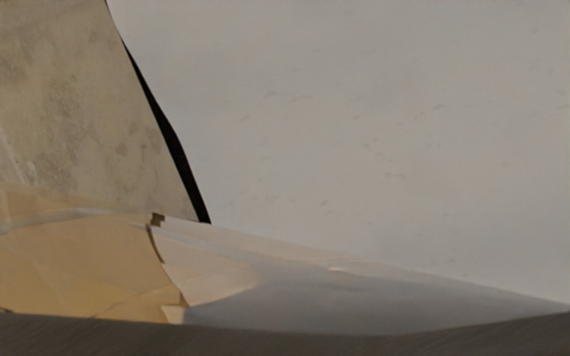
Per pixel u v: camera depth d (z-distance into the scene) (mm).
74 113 647
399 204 714
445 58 684
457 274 725
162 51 722
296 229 741
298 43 699
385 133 709
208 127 745
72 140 637
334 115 717
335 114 716
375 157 716
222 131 744
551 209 685
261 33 701
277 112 728
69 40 664
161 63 727
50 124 622
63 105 639
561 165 675
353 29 686
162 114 1171
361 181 722
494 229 700
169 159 735
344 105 713
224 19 702
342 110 714
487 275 721
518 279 716
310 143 727
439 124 697
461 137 695
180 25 710
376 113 707
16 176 580
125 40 723
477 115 688
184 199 738
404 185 712
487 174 692
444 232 709
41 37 638
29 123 604
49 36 646
